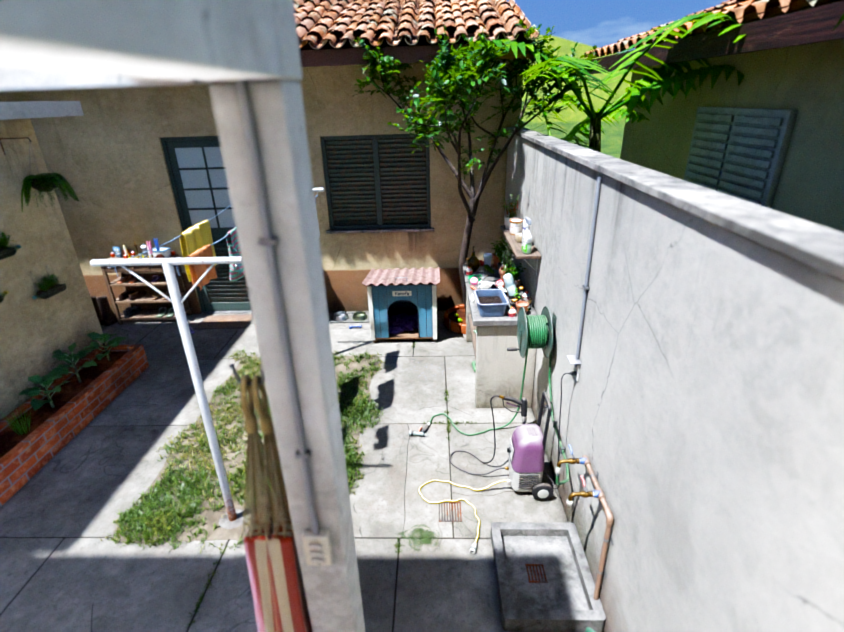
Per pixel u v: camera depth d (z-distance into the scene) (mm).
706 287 1422
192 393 4426
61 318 4328
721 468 1362
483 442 3672
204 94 5055
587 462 2495
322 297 1231
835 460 973
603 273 2286
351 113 5085
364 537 2917
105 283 5978
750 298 1225
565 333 2972
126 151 5322
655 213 1740
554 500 3129
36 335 4056
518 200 4255
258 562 1473
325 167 5353
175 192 5522
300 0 6079
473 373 4587
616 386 2144
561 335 3068
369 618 2459
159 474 3466
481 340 3803
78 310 4535
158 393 4445
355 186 5446
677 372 1600
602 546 2265
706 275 1421
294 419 1240
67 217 5655
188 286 5958
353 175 5405
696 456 1492
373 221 5608
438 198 5425
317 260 1185
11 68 936
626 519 2057
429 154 5260
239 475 3430
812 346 1026
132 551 2876
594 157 2525
